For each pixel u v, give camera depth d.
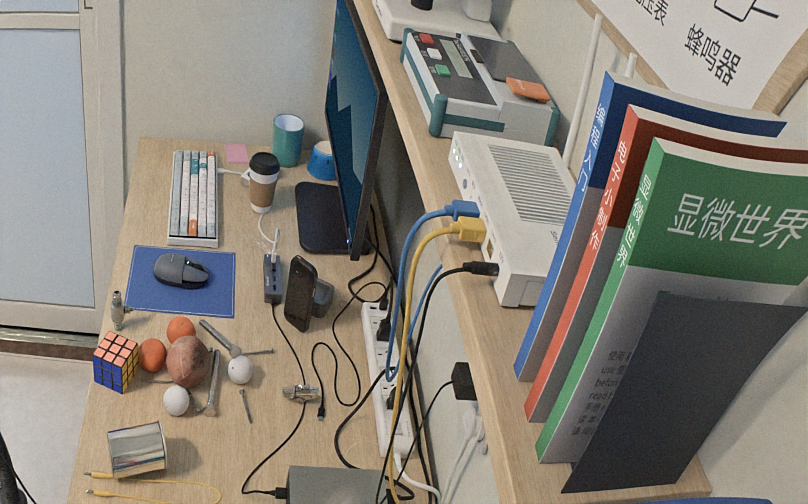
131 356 1.145
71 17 1.699
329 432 1.093
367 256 1.397
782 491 0.309
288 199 1.534
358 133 1.192
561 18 0.655
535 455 0.403
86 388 2.158
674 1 0.413
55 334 2.315
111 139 1.746
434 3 0.871
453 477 0.972
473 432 0.849
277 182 1.580
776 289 0.291
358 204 1.173
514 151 0.604
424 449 1.060
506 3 0.822
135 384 1.171
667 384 0.316
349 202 1.255
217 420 1.116
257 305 1.300
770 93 0.324
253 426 1.106
